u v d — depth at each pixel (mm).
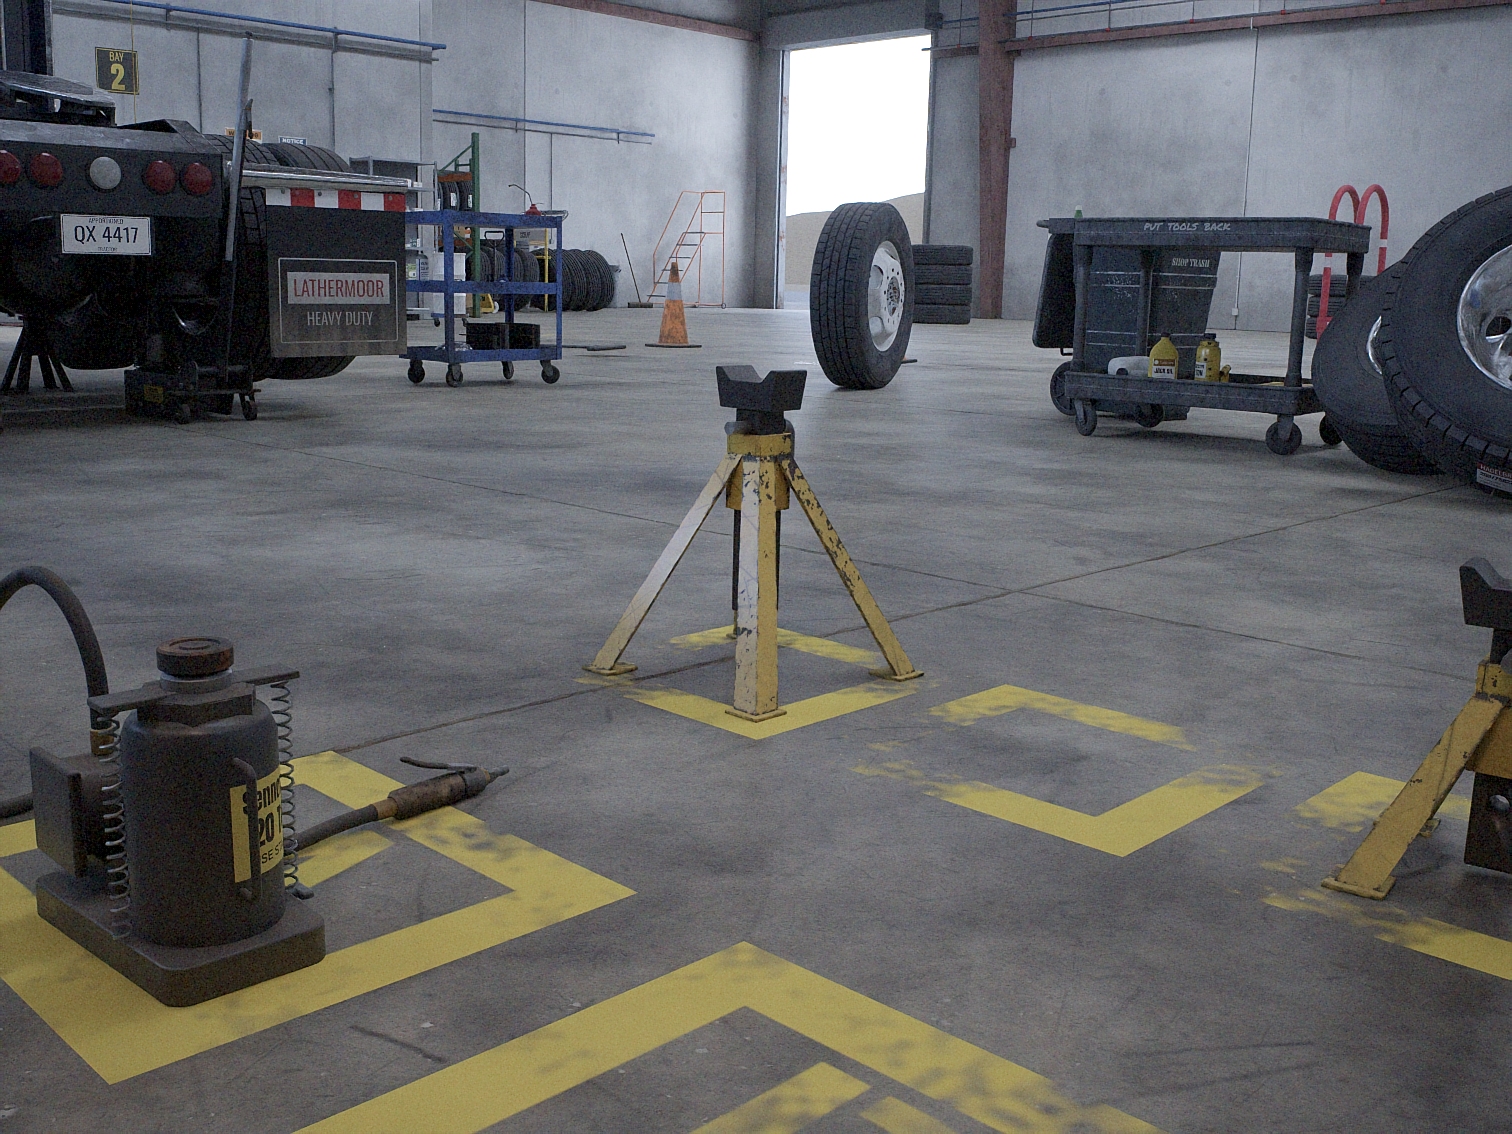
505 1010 1143
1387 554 3273
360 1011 1134
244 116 5050
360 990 1166
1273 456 5205
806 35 28388
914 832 1540
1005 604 2658
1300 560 3172
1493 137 20348
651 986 1187
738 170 29927
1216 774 1746
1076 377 5705
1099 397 5653
